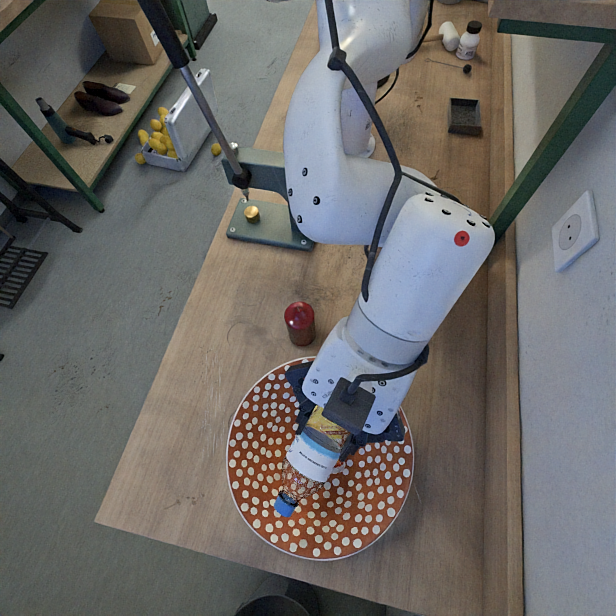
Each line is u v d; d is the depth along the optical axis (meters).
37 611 1.226
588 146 0.506
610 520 0.345
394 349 0.296
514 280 0.645
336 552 0.462
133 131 2.281
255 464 0.536
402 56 0.318
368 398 0.305
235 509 0.566
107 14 2.079
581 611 0.359
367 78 0.331
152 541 1.308
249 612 1.172
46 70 2.023
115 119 2.065
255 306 0.722
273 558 0.537
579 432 0.412
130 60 2.286
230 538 0.549
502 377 0.583
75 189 1.833
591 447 0.389
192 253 1.861
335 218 0.267
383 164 0.294
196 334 0.698
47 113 1.822
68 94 2.187
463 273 0.255
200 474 0.589
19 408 1.530
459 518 0.554
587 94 0.443
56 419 1.506
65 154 1.947
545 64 0.716
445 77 1.031
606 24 0.363
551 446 0.459
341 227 0.273
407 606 0.509
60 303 1.748
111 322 1.698
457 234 0.238
